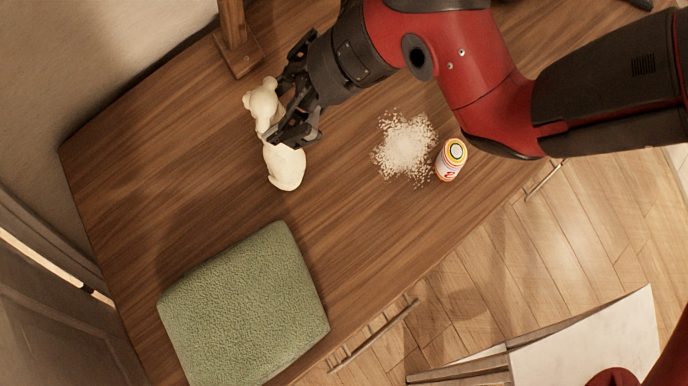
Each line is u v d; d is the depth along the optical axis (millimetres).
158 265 774
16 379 647
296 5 901
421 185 828
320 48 618
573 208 1757
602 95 377
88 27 699
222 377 697
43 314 953
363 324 771
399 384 1578
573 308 1662
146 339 745
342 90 624
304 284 746
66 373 894
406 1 511
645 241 1740
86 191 797
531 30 919
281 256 748
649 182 1805
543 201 1756
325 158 831
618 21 948
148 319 752
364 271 789
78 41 704
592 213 1756
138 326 749
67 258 1142
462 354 1610
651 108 338
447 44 511
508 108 501
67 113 804
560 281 1685
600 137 397
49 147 830
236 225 797
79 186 798
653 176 1814
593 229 1741
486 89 513
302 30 889
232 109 845
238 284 731
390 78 874
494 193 832
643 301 809
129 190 801
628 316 801
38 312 929
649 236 1746
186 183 809
